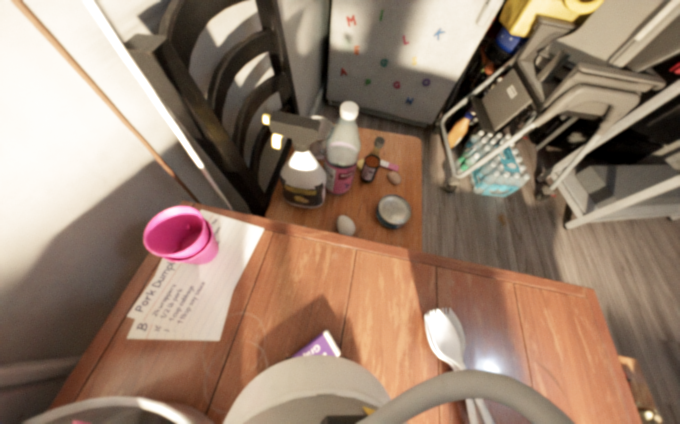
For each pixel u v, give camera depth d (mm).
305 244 361
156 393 253
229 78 432
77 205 276
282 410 62
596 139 1107
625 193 1355
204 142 366
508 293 372
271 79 566
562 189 1470
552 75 1051
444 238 1306
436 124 1626
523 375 317
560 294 385
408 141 780
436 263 378
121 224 338
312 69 1240
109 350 264
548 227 1459
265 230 362
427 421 277
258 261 337
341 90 1501
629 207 1446
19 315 245
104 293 336
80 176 273
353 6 1112
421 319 332
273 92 593
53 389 277
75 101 252
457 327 318
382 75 1374
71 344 306
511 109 1131
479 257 1280
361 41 1236
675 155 1612
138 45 248
